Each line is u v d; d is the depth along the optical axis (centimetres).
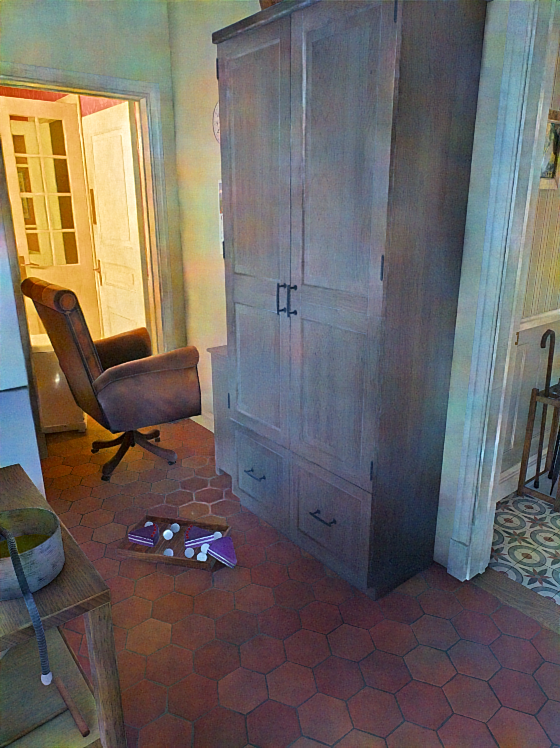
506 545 247.4
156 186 339.5
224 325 336.7
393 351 182.9
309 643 192.5
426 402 202.6
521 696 171.5
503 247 183.7
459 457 216.0
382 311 174.8
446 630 198.2
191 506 280.1
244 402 250.9
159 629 199.0
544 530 258.7
